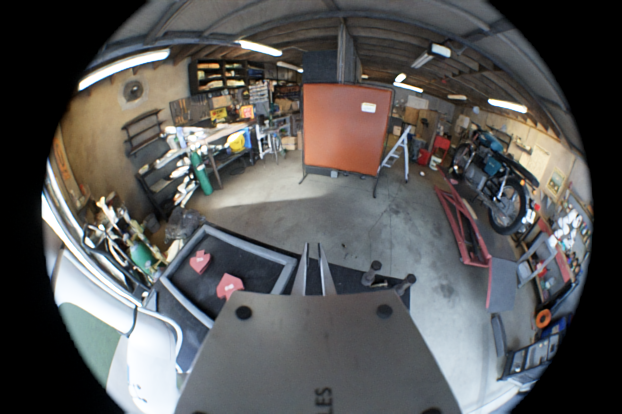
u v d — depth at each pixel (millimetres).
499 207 942
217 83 1905
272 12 503
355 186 2463
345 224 1829
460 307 957
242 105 2958
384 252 1528
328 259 1476
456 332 785
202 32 451
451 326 846
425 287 1194
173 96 1388
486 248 917
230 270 460
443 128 5284
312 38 1609
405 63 2092
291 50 2087
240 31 728
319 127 1943
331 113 1764
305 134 2073
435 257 1439
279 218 1887
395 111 5784
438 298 1085
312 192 2308
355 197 2236
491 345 502
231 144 2664
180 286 382
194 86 1566
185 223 1499
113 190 910
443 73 1663
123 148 911
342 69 1454
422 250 1524
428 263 1391
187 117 1878
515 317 544
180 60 957
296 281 101
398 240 1644
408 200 2231
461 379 406
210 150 1921
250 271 465
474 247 1351
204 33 469
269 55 2223
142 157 1318
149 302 288
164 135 1489
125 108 644
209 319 307
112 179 855
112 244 449
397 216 1947
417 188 2532
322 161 2292
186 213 1556
